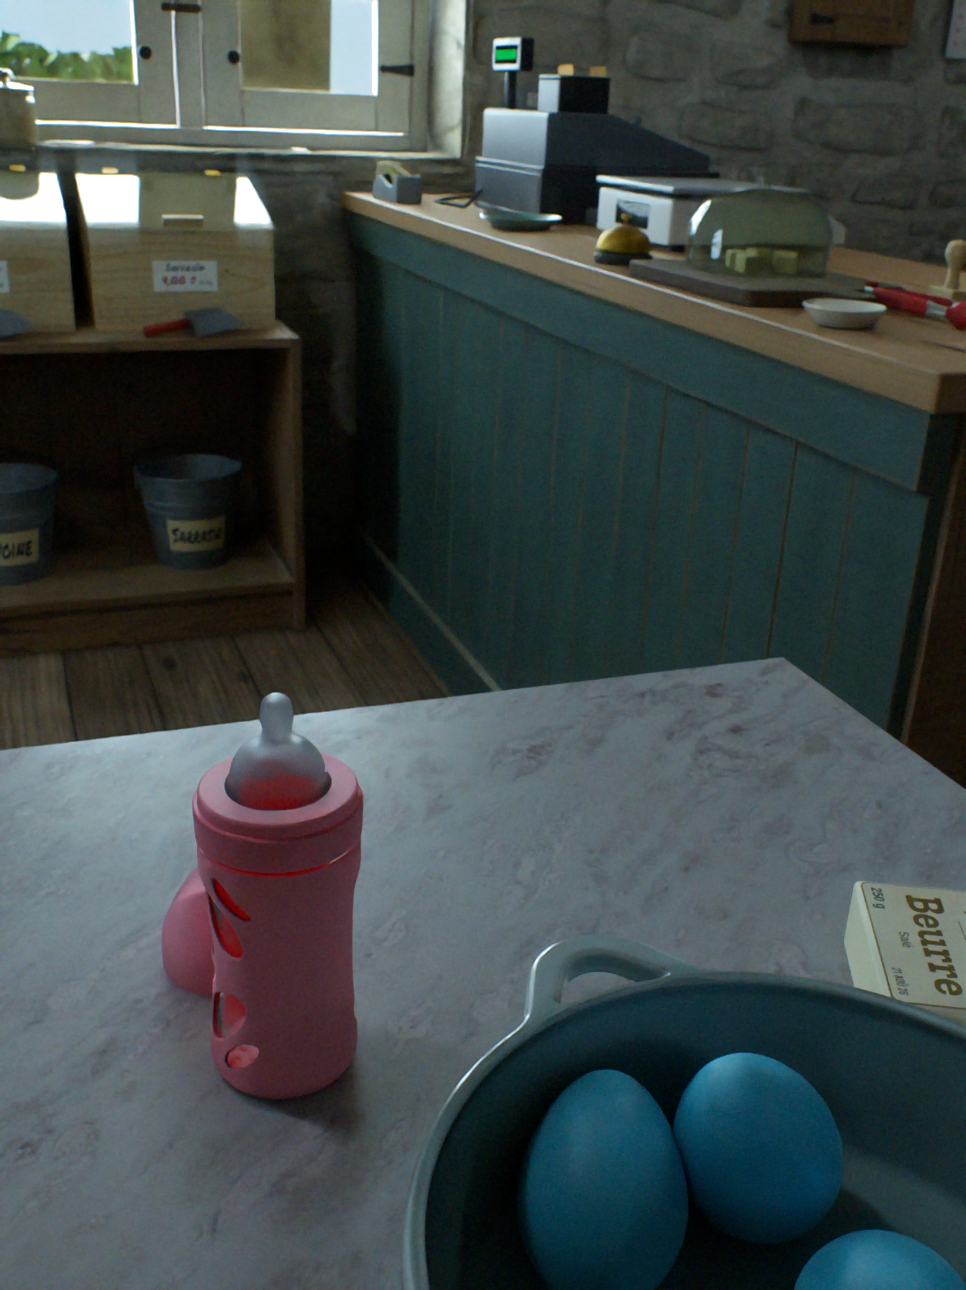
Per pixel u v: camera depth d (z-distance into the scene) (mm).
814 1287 390
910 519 1246
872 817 776
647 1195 416
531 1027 452
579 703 907
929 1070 471
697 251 2040
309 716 870
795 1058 491
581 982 618
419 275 2597
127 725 2431
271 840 481
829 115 3359
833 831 759
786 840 747
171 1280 454
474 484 2412
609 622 1914
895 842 750
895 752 857
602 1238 409
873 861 730
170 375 2991
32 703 2498
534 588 2183
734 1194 427
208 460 2976
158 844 715
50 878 680
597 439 1890
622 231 1804
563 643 2088
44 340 2491
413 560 2840
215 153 2868
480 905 674
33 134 2790
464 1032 581
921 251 3620
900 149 3471
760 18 3198
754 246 2154
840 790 805
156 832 727
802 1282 399
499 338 2217
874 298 1454
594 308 1818
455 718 876
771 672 971
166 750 817
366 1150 514
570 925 661
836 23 3157
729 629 1589
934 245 3628
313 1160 508
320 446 3215
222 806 491
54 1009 584
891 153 3465
